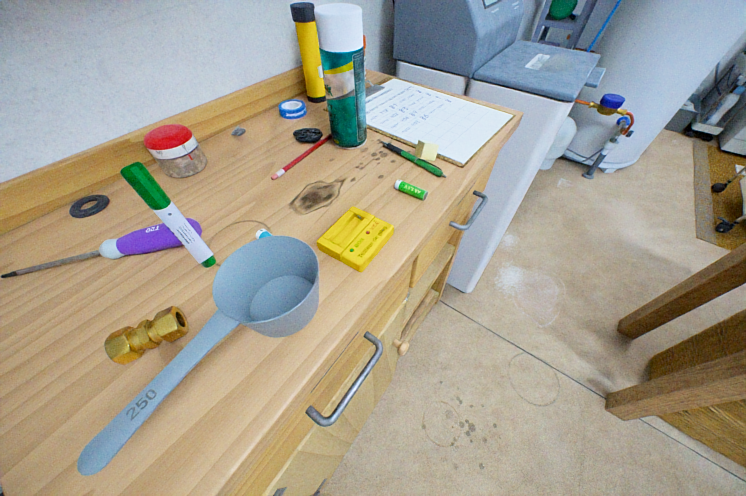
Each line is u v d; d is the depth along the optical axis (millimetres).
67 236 347
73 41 336
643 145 1693
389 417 938
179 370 193
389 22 772
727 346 777
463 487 825
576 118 1763
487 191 823
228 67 489
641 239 1460
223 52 472
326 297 294
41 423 221
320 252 333
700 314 1188
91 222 362
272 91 557
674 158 1949
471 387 999
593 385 1006
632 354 1078
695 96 2251
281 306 283
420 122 532
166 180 420
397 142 493
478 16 588
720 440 832
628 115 1559
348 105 416
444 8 596
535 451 881
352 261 306
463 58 636
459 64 648
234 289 262
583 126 1735
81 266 318
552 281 1289
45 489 196
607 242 1445
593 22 2407
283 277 305
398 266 322
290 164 437
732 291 1262
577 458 871
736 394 630
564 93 570
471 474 844
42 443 212
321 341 264
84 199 382
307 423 349
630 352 1083
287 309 281
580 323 1158
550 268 1337
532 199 1658
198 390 237
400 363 1050
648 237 1470
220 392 236
